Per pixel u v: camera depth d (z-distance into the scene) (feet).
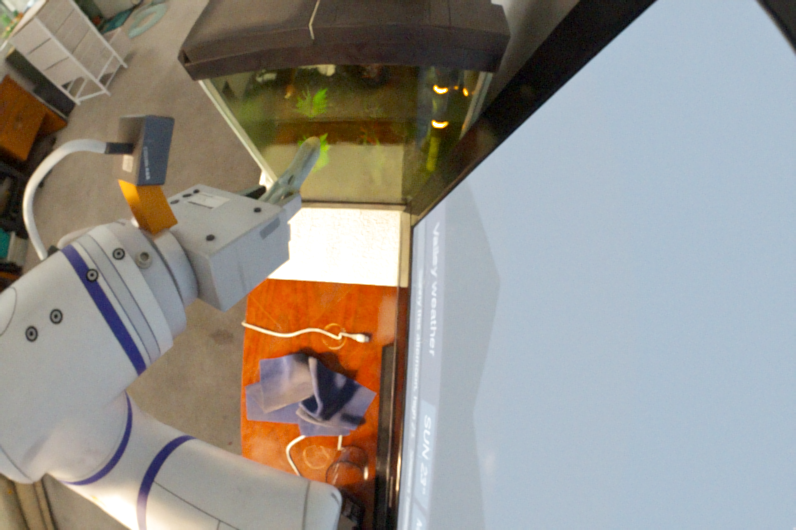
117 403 0.510
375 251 2.064
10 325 0.279
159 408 3.718
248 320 2.000
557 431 0.578
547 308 0.677
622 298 0.474
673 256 0.375
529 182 0.775
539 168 0.733
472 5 0.725
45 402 0.303
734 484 0.191
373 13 0.714
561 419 0.575
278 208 0.782
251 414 1.884
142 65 4.955
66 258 0.408
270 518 0.494
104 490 0.430
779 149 0.178
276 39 0.751
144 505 0.442
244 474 0.579
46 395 0.307
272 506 0.518
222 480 0.539
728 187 0.272
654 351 0.393
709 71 0.262
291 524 0.493
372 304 2.016
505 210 0.885
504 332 0.838
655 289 0.406
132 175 0.482
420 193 1.648
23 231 4.081
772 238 0.206
